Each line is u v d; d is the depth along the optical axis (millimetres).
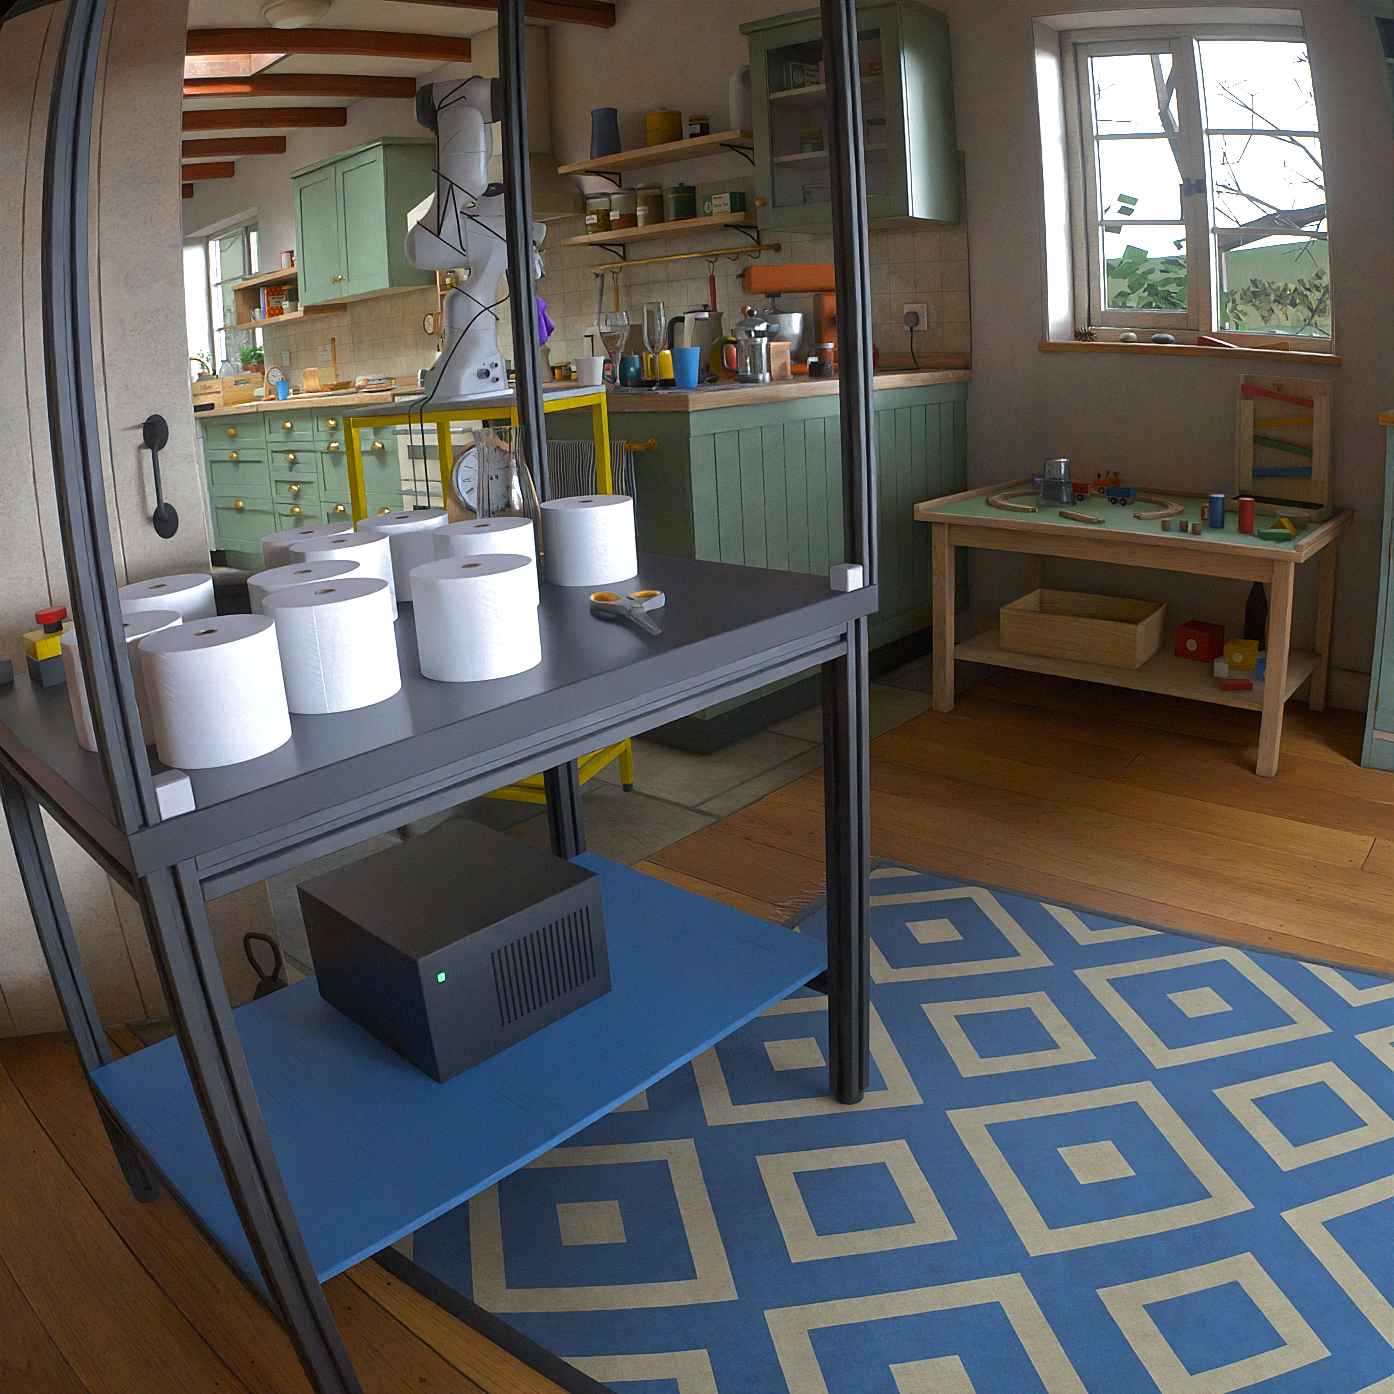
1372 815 2379
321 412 5058
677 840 2508
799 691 3266
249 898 1827
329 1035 1402
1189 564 2645
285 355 6211
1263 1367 1028
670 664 1146
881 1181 1432
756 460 2871
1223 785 2609
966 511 3029
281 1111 1245
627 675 1105
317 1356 946
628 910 1711
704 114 3962
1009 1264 1263
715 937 1623
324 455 5140
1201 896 2110
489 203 2550
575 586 1457
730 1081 1663
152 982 1801
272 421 5398
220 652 862
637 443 2707
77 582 699
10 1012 1716
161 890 790
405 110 5037
